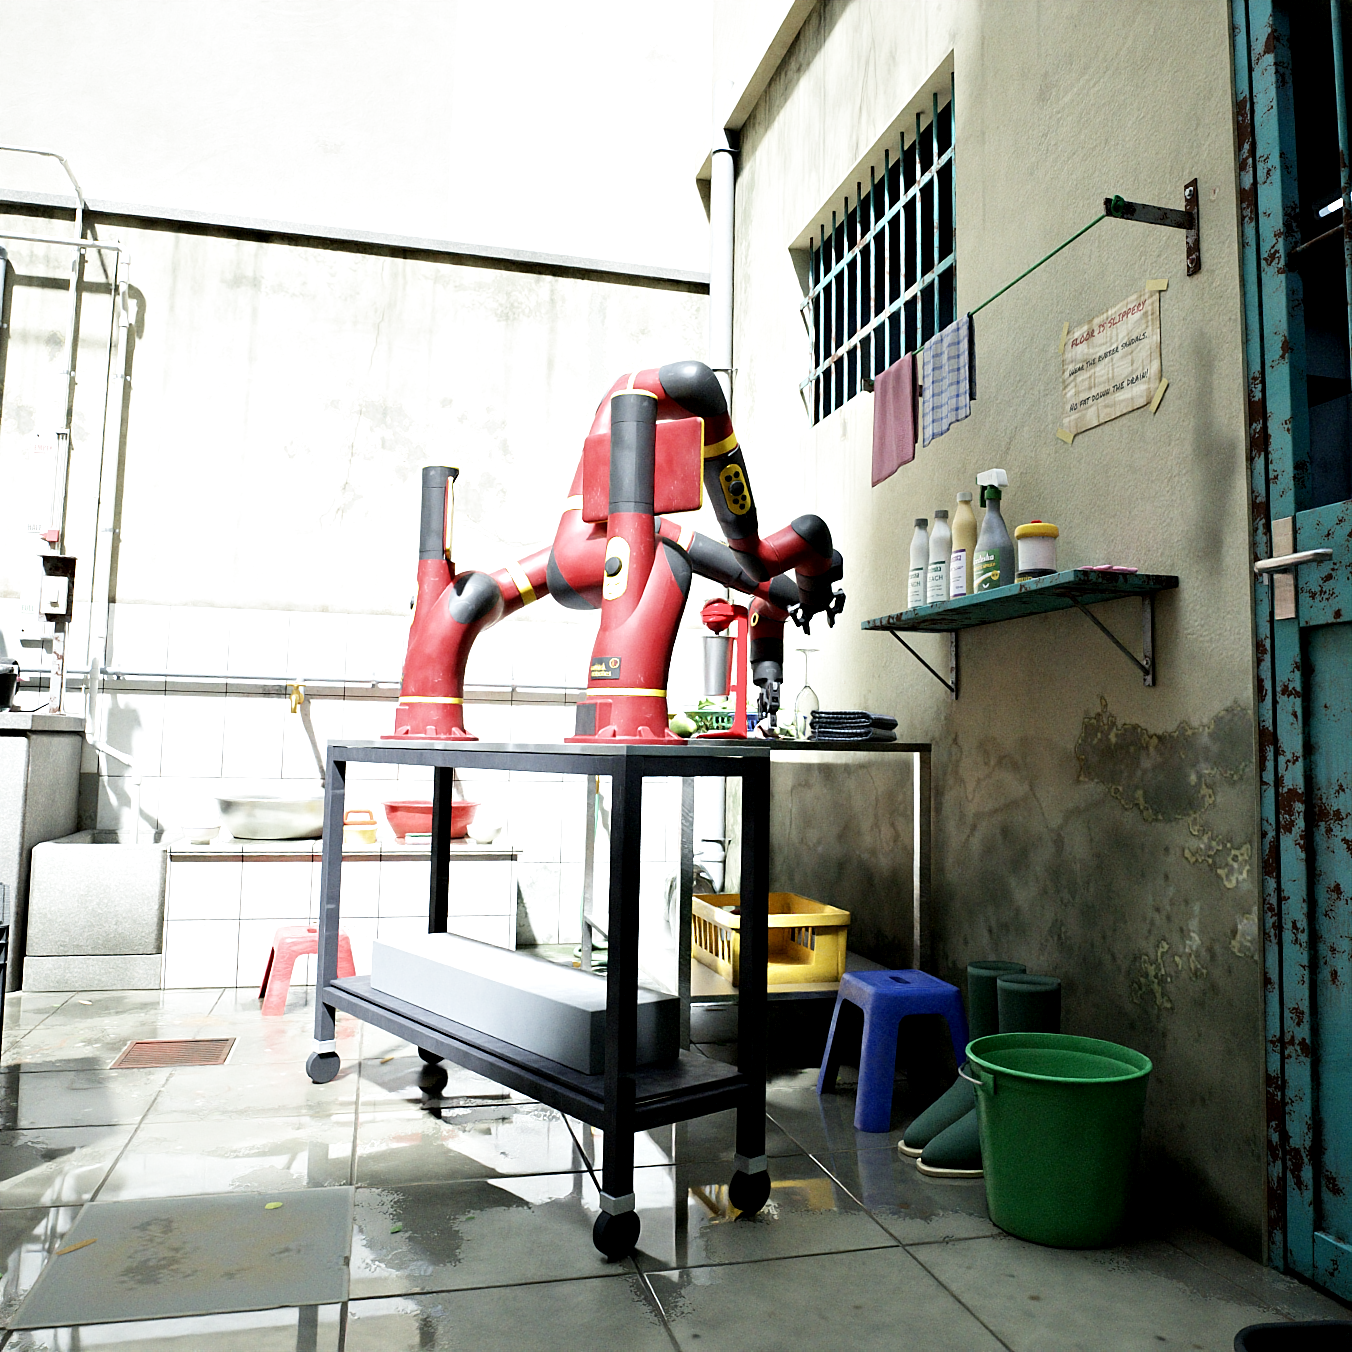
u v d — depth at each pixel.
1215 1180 1.743
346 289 4.262
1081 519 2.173
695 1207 1.835
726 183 4.506
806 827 3.506
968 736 2.559
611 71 4.889
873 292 3.308
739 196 4.507
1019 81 2.457
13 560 3.890
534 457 4.388
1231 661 1.767
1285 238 1.710
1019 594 2.015
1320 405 5.382
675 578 1.959
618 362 4.509
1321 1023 1.593
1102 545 2.105
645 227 4.865
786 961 2.894
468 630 2.457
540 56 4.813
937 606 2.298
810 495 3.598
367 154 4.588
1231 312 1.797
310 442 4.180
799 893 3.539
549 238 4.752
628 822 1.694
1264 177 1.751
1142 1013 1.931
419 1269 1.596
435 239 4.340
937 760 2.698
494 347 4.387
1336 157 4.074
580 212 4.796
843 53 3.477
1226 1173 1.721
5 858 3.254
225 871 3.403
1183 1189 1.810
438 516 2.493
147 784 3.937
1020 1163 1.724
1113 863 2.031
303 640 4.112
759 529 4.082
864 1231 1.752
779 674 2.750
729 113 4.439
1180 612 1.887
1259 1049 1.669
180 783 3.964
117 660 3.947
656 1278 1.585
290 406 4.173
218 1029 2.886
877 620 2.577
